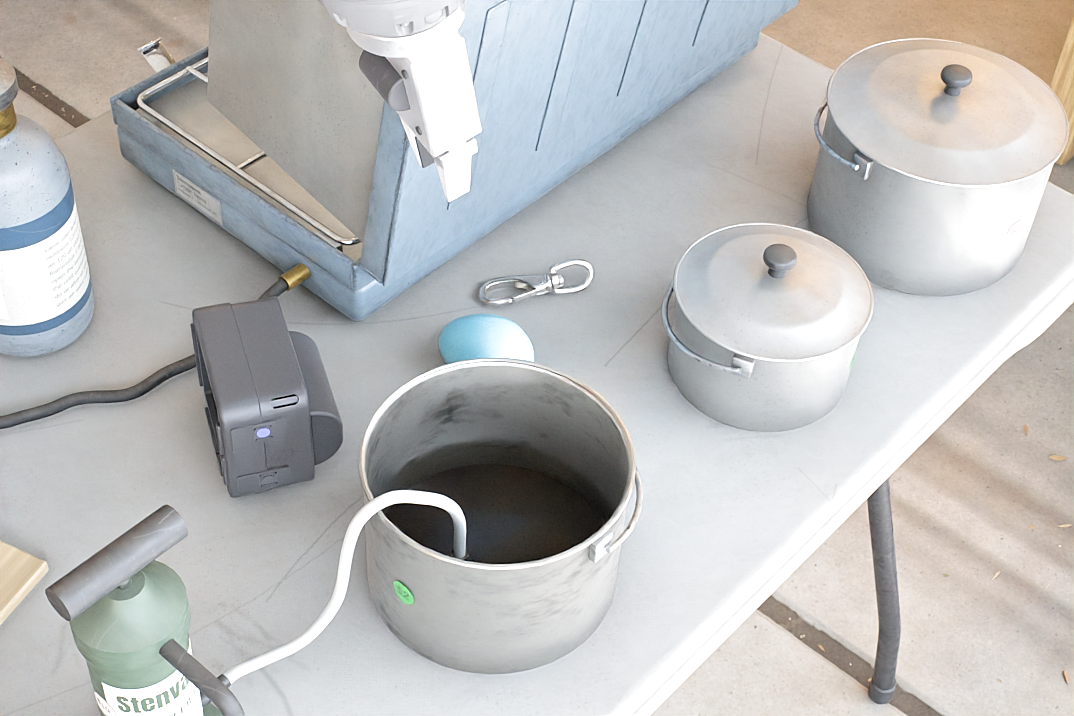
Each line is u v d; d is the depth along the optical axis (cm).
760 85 158.9
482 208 130.0
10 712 107.7
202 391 128.0
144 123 138.2
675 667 113.7
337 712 108.9
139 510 119.7
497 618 106.5
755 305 123.1
